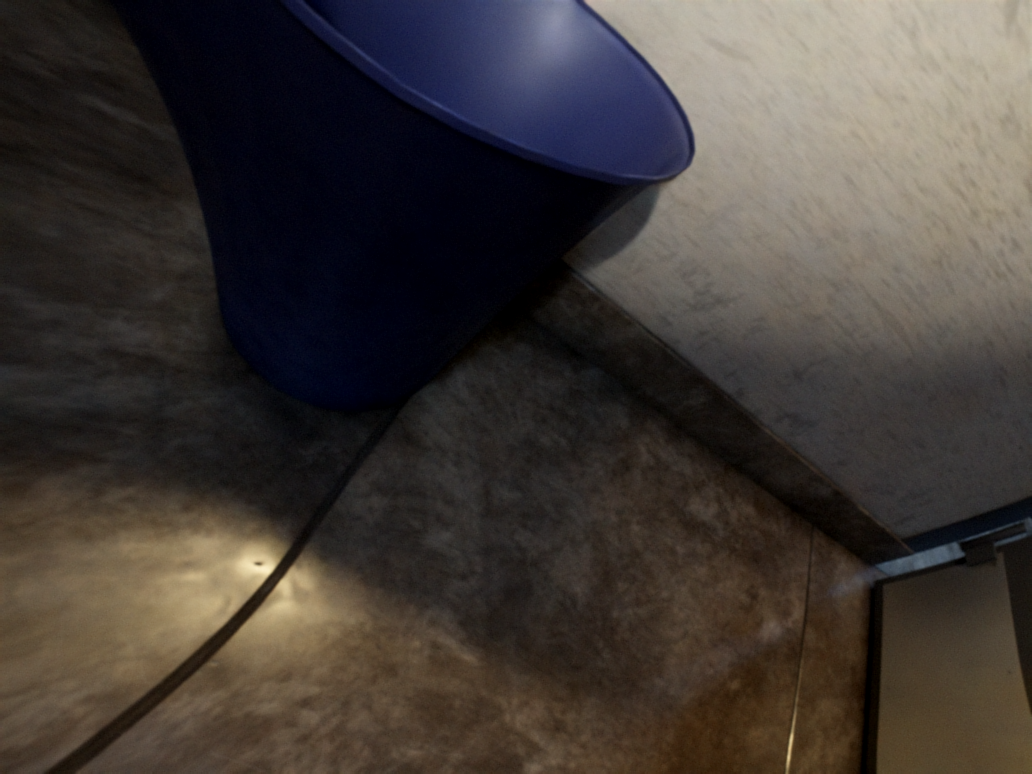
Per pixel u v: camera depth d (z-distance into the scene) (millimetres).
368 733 292
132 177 345
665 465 651
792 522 791
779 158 416
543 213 229
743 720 535
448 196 196
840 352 566
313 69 145
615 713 436
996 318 486
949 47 313
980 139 358
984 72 320
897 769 591
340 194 187
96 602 248
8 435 258
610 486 573
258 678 269
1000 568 699
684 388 645
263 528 305
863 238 458
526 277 302
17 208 304
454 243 227
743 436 693
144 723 243
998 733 538
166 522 272
